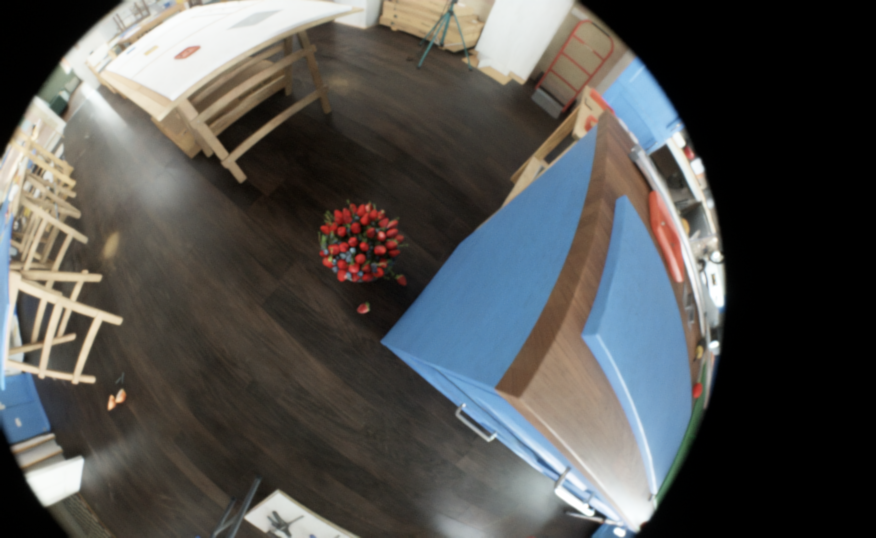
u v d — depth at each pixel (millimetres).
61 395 950
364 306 1032
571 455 133
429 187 1149
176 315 1058
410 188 1147
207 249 1104
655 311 125
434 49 1384
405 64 1323
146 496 880
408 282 1081
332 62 1321
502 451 960
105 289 1077
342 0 1169
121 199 1167
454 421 992
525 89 1339
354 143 1187
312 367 1030
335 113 1224
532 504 886
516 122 1251
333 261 787
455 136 1206
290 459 967
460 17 1008
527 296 235
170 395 1000
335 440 983
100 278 1083
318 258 1096
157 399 994
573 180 272
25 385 845
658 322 123
